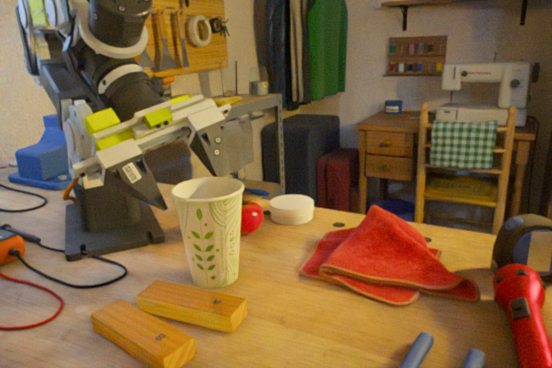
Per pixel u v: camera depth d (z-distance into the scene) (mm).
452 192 2021
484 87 2229
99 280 521
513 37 2108
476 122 1820
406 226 560
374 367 366
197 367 374
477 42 2187
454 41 2236
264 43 2318
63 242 628
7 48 1183
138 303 454
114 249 587
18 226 693
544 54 2067
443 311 435
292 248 580
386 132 2073
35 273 544
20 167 898
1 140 1198
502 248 479
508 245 472
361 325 419
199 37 1813
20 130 1240
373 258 513
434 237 594
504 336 396
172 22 1668
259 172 2432
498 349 380
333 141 2566
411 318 427
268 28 2118
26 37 703
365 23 2425
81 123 576
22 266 563
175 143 1808
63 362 387
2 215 742
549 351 337
